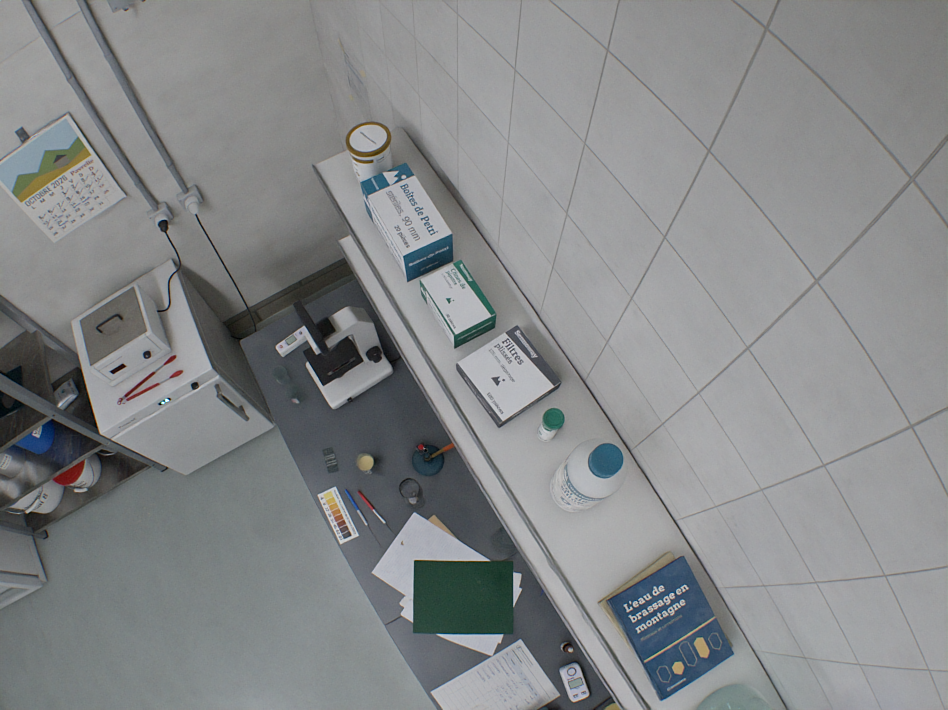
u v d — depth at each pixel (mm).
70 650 2227
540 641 1551
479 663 1527
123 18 1149
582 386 1069
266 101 1701
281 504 2559
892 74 271
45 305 1803
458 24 781
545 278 1004
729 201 497
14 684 2109
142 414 1864
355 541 1651
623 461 818
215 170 1827
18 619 2254
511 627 1559
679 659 861
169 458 2255
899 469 424
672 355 738
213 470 2606
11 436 1667
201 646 2299
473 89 862
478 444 1024
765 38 353
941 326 327
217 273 2296
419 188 1101
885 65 272
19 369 1745
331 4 1281
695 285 617
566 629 1563
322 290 2854
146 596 2369
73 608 2312
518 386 1032
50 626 2262
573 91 630
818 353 477
